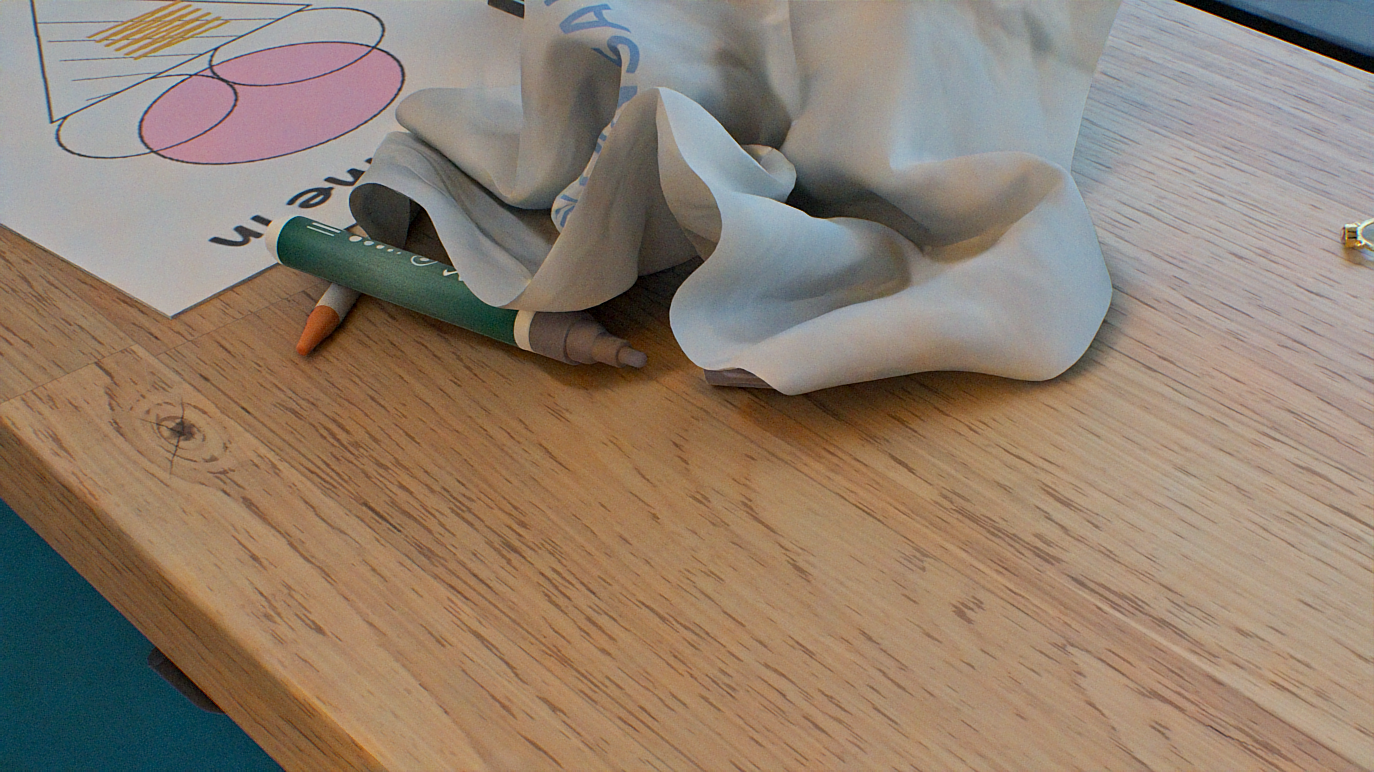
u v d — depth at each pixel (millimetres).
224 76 1043
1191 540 725
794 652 712
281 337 882
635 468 791
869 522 753
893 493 762
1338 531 719
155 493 819
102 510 818
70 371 884
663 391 822
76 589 1430
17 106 1049
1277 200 857
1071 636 700
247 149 990
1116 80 936
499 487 794
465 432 820
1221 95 917
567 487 788
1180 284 827
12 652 1422
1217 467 749
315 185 960
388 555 775
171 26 1087
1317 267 823
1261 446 754
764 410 805
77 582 1429
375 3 1076
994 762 666
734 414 806
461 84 1007
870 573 734
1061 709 678
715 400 814
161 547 795
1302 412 764
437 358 857
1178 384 784
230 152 991
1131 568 719
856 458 778
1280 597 700
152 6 1106
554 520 776
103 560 834
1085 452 764
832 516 758
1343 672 674
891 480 767
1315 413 763
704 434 800
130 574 816
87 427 855
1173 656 688
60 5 1120
